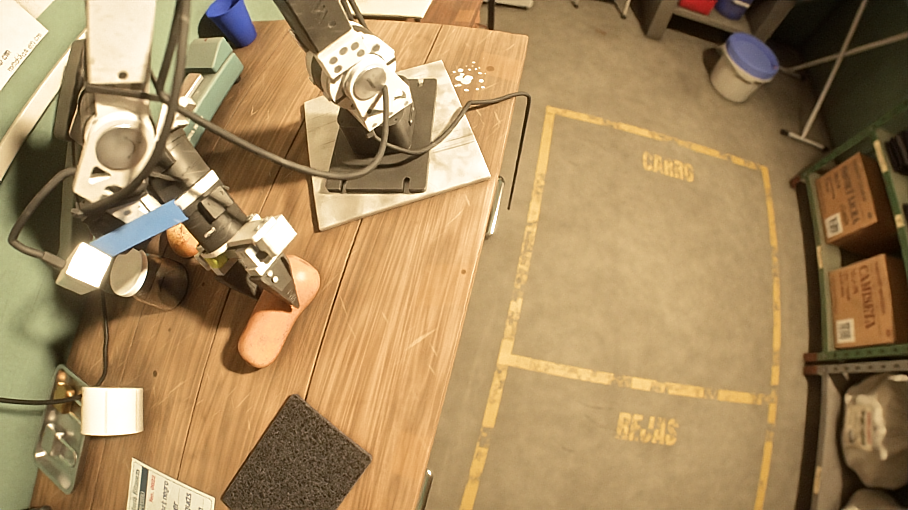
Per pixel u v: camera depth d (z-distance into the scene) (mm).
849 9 1251
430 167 430
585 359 1163
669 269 1257
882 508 614
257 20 640
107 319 384
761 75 1308
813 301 1159
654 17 1581
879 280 819
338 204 418
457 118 439
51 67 284
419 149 405
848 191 1016
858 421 765
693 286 1227
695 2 1433
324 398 348
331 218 412
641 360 1147
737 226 1303
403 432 334
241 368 360
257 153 227
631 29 1743
